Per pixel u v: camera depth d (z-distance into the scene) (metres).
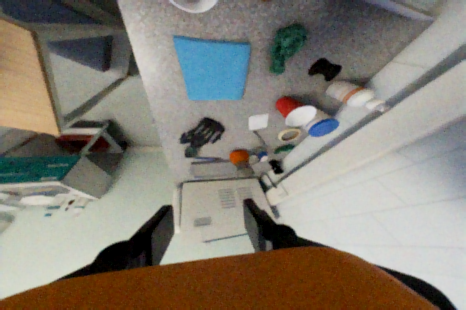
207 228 0.665
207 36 0.257
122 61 0.794
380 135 0.346
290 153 0.726
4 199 0.821
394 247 0.354
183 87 0.334
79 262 0.832
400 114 0.313
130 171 1.373
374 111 0.391
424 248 0.308
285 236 0.063
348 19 0.268
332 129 0.417
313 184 0.540
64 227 0.944
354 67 0.360
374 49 0.327
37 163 0.806
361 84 0.412
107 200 1.127
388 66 0.363
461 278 0.266
